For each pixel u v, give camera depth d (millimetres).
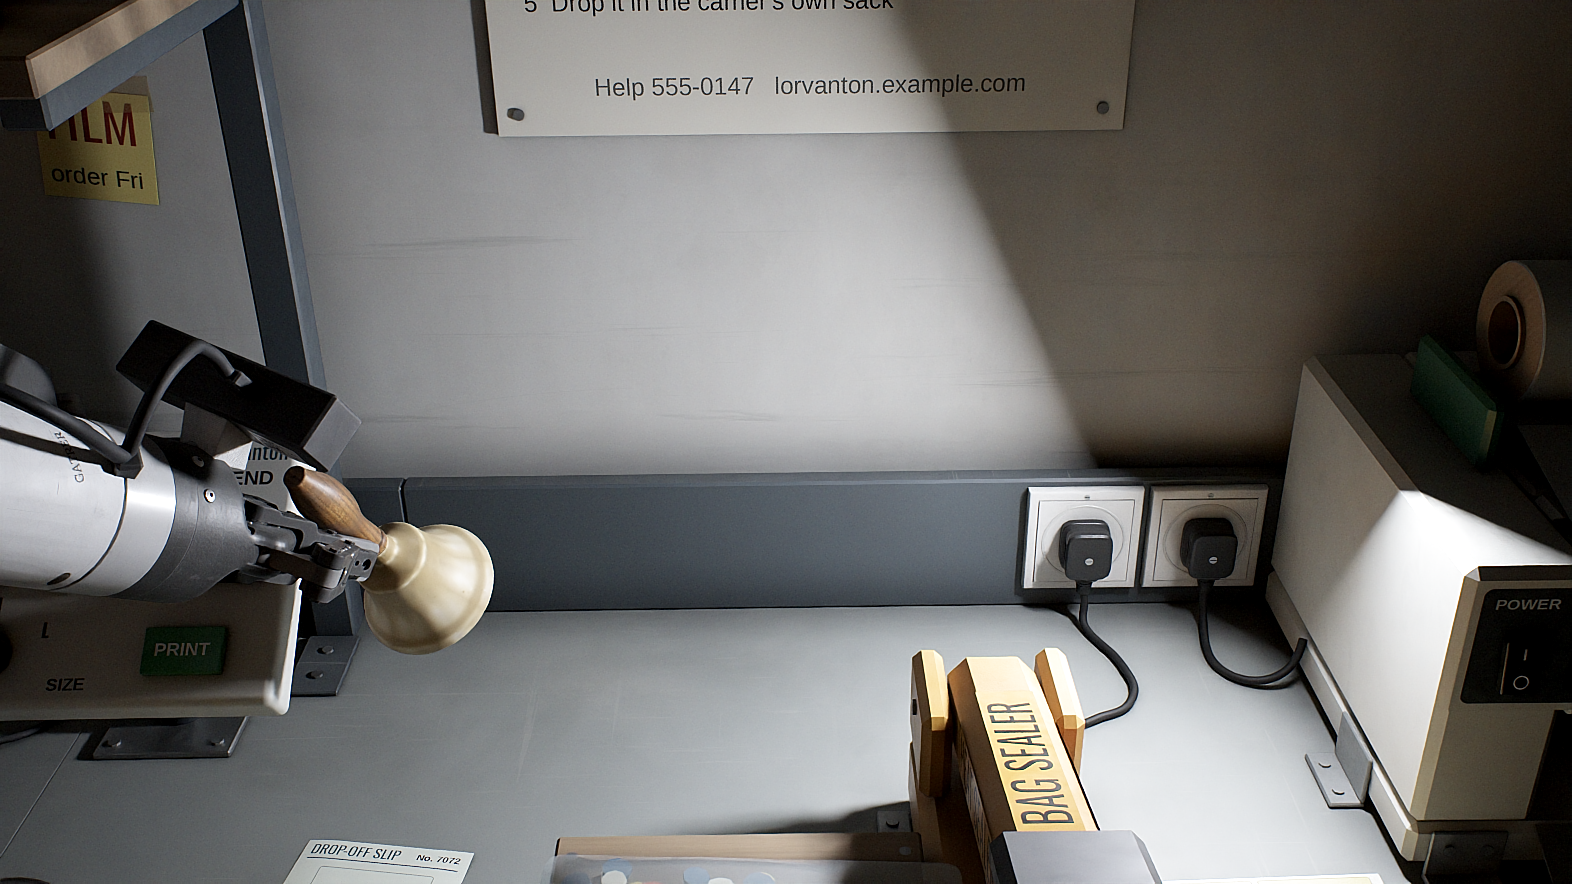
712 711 1049
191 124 1020
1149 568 1137
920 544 1135
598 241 1061
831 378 1112
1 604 905
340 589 762
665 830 944
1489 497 875
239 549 704
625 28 989
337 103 1014
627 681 1080
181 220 1051
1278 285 1083
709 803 965
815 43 995
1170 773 988
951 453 1142
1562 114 1028
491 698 1064
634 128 1020
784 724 1035
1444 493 879
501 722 1040
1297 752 1006
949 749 861
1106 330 1097
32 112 673
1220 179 1046
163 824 953
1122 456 1145
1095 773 988
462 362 1103
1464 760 864
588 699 1062
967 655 1105
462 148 1029
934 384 1116
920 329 1095
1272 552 1142
